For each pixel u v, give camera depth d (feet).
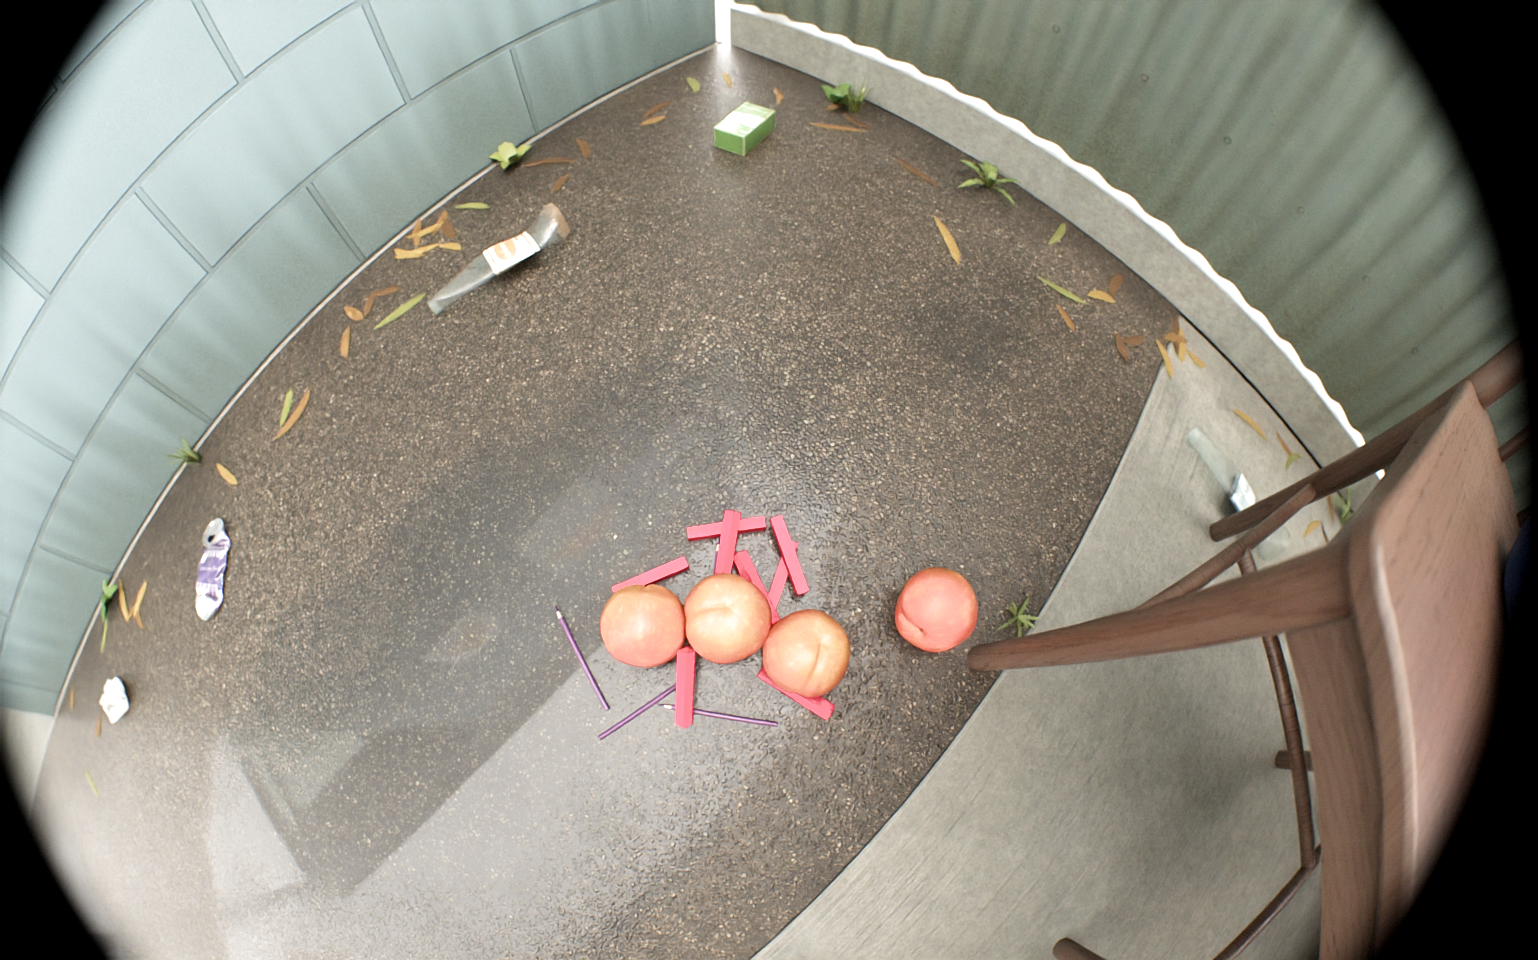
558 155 2.677
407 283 2.346
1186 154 1.706
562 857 1.475
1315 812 1.310
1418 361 1.140
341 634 1.722
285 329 2.216
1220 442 2.040
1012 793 1.544
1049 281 2.349
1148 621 0.849
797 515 1.915
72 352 1.074
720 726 1.655
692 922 1.402
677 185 2.543
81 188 0.768
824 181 2.560
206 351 1.829
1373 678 0.324
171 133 1.044
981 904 1.395
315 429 2.049
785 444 2.013
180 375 1.743
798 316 2.226
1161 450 2.018
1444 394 0.597
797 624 1.554
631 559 1.856
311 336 2.252
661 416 2.054
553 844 1.491
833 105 2.838
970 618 1.532
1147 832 1.433
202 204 1.392
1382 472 1.635
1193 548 1.849
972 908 1.392
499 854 1.464
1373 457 0.923
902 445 2.014
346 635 1.722
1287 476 1.975
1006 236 2.452
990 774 1.574
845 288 2.286
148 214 1.161
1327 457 1.925
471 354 2.171
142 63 0.708
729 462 1.987
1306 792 0.858
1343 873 0.319
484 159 2.605
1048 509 1.920
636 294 2.272
